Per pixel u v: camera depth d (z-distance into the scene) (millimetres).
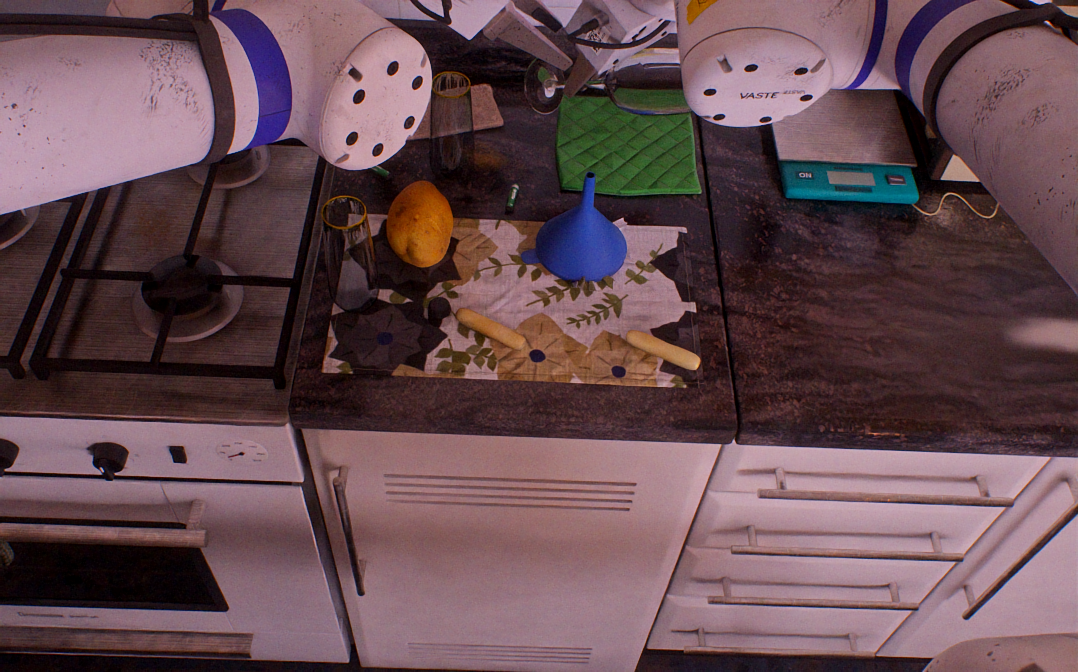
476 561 1413
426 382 1104
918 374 1147
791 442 1111
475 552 1390
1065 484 1218
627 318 1174
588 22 821
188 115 568
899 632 1619
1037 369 1161
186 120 568
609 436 1106
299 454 1207
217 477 1234
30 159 505
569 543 1364
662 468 1199
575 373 1121
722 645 1660
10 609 1563
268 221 1309
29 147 503
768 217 1292
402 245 1166
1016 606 1516
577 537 1349
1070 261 472
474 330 1151
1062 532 1320
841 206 1311
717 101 673
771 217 1292
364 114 644
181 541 1232
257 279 1190
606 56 856
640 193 1300
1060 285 1245
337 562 1432
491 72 1445
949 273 1247
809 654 1583
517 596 1509
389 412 1079
